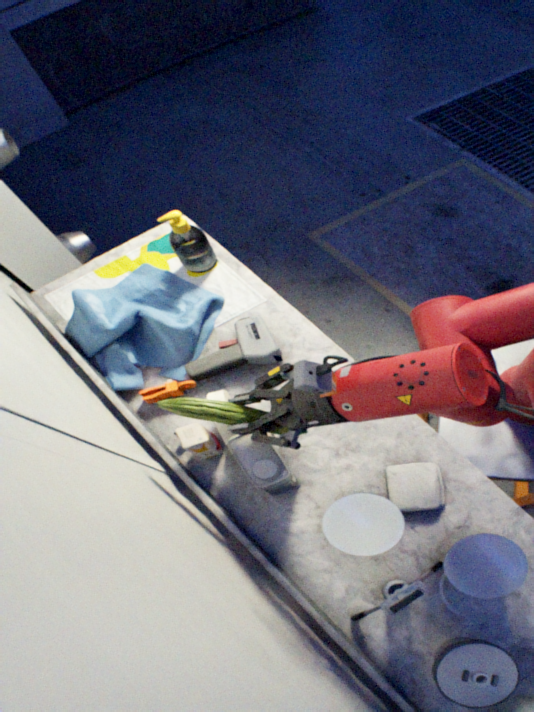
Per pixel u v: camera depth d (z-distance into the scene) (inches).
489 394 22.85
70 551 13.35
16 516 12.46
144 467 29.57
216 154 89.03
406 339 75.53
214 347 37.16
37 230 45.84
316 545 32.57
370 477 33.60
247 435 29.59
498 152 85.60
